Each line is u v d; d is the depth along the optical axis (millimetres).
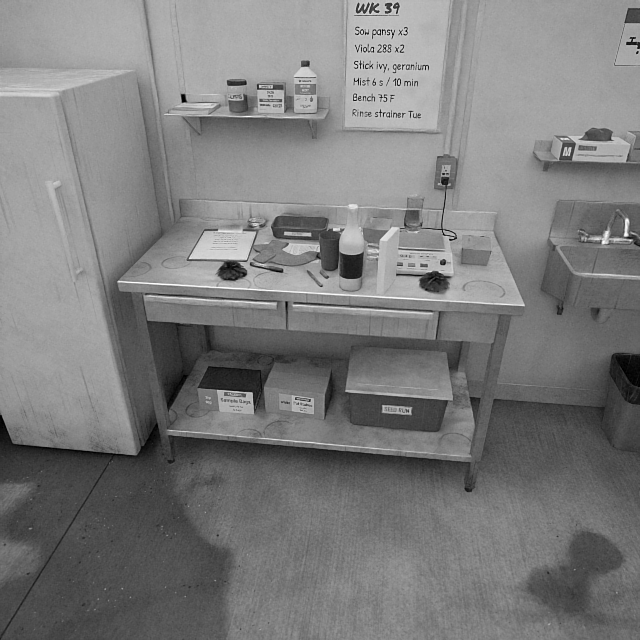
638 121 1985
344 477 2252
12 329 2026
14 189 1728
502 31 1893
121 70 2044
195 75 2094
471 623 1724
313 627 1713
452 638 1684
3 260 1873
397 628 1710
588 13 1835
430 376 2189
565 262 2020
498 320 1770
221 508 2114
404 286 1804
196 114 1983
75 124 1689
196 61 2068
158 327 2438
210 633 1696
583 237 2171
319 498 2157
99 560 1917
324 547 1964
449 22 1888
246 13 1963
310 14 1940
